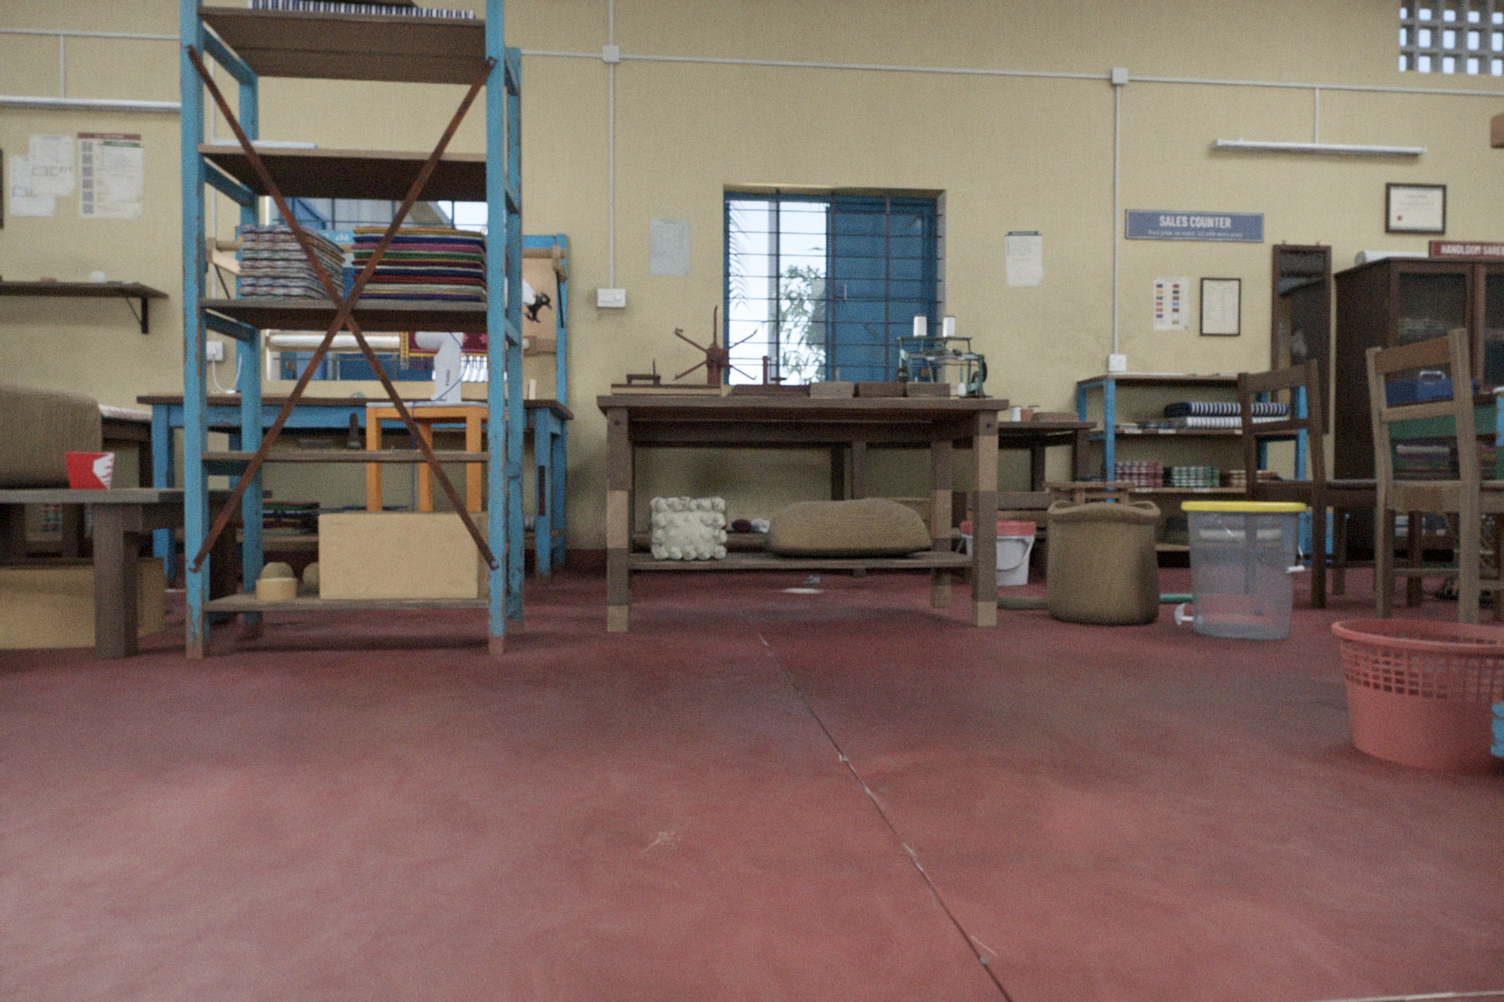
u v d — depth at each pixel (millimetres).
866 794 1361
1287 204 5332
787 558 3097
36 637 2559
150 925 956
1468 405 2718
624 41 4974
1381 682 1527
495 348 2456
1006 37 5164
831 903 1007
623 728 1727
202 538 2402
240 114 2704
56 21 4714
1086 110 5213
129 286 4506
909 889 1042
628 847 1162
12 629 2550
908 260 5369
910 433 3411
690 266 5029
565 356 4928
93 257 4752
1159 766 1498
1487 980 852
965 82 5147
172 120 4774
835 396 2905
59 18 4715
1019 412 5017
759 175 5053
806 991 833
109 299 4762
